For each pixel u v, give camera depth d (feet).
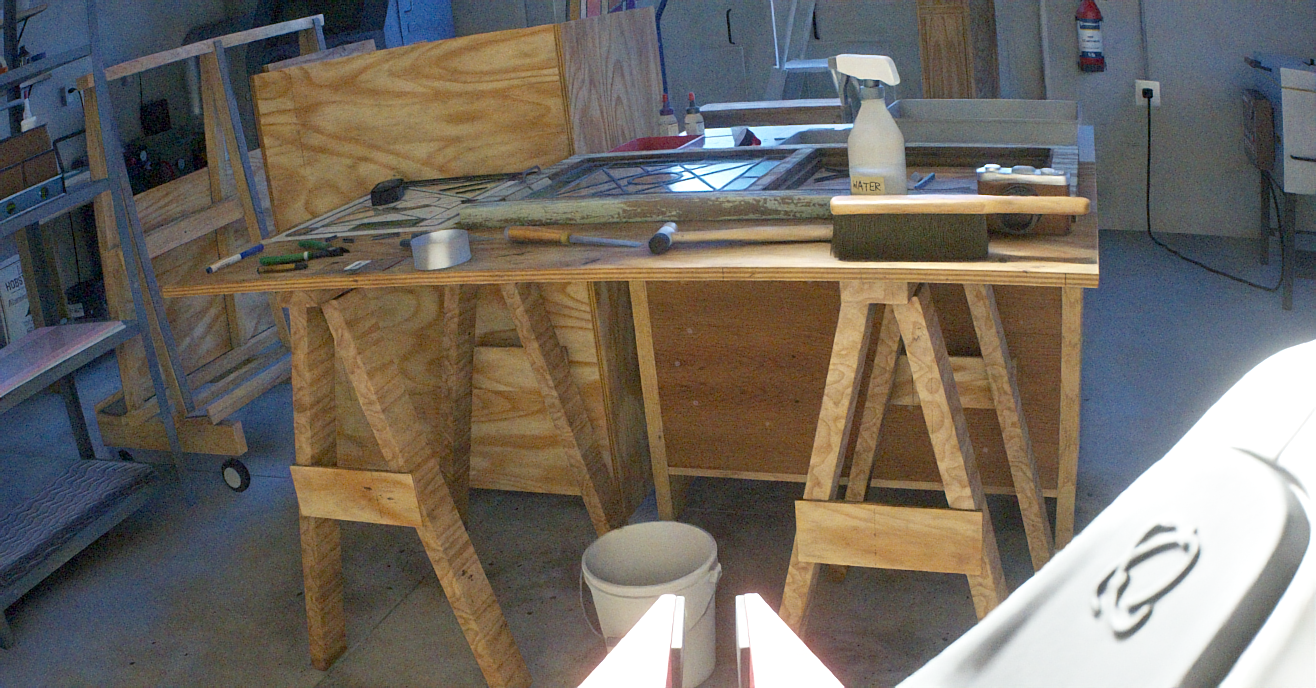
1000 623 0.207
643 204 5.564
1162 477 0.198
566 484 8.609
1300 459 0.168
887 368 6.672
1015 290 6.810
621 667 0.667
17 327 14.058
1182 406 9.346
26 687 7.097
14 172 7.816
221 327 11.184
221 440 9.631
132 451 11.241
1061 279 4.185
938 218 4.429
